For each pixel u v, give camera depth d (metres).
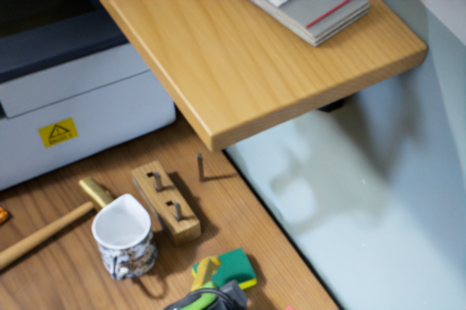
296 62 0.517
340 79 0.515
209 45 0.510
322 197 0.895
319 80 0.510
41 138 0.959
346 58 0.530
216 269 0.897
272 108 0.486
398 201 0.726
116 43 0.917
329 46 0.534
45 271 0.940
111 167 1.059
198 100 0.477
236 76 0.497
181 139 1.116
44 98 0.909
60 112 0.946
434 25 0.542
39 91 0.895
